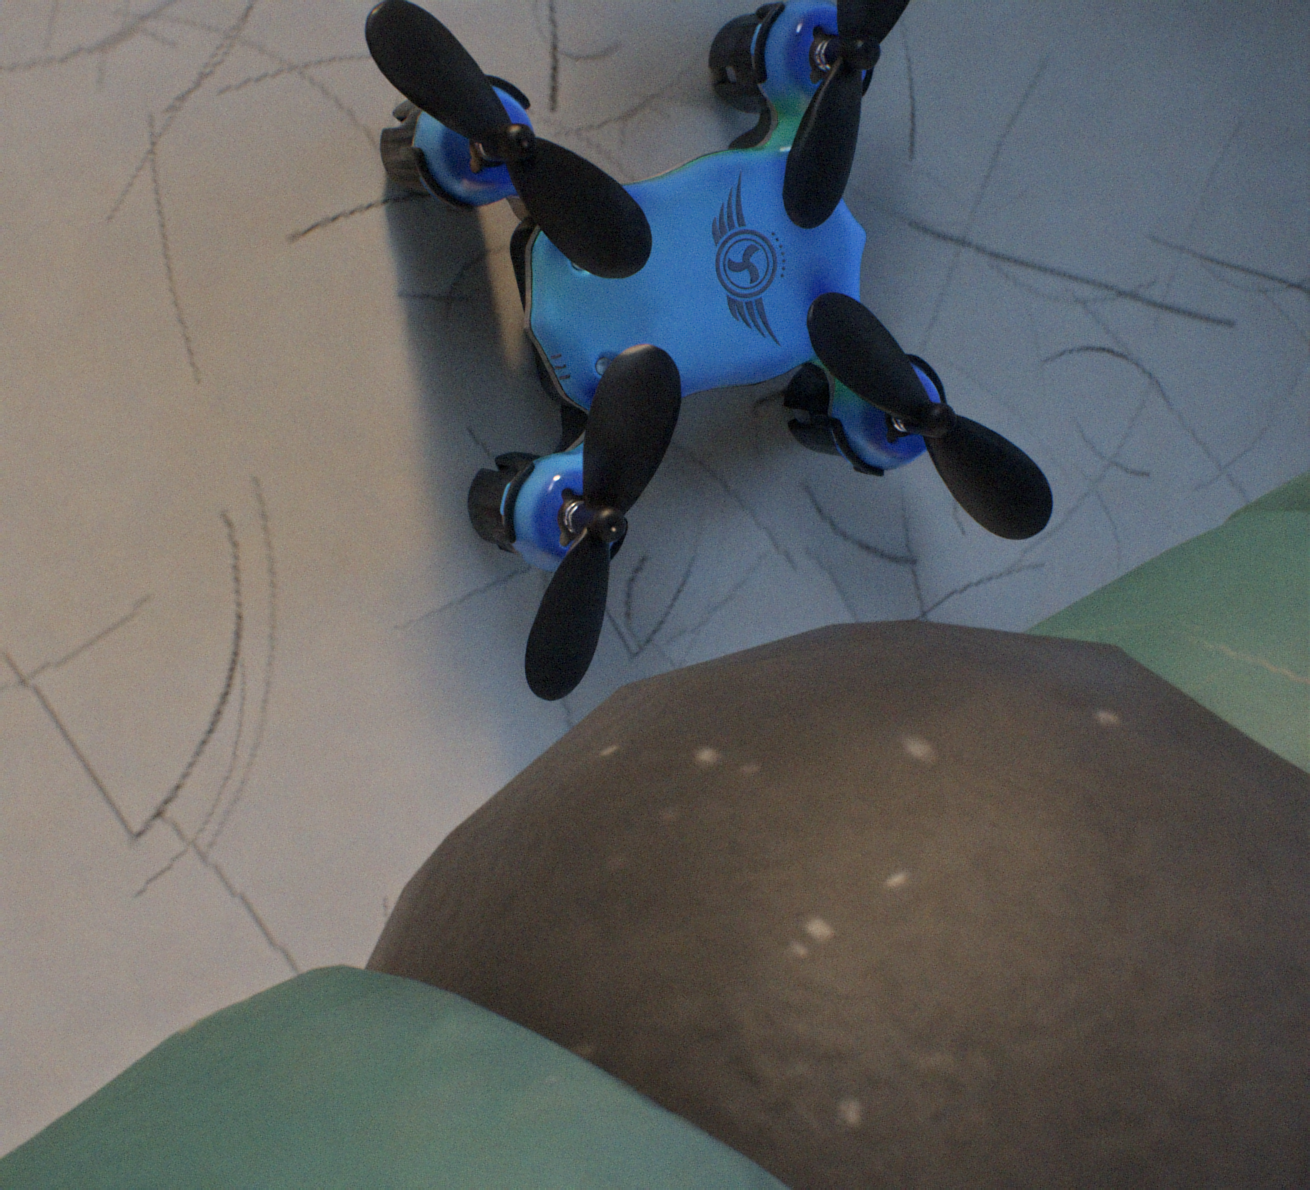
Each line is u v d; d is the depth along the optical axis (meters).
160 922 0.250
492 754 0.261
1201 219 0.285
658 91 0.261
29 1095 0.247
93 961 0.248
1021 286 0.278
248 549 0.250
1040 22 0.276
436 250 0.254
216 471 0.248
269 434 0.249
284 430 0.250
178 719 0.249
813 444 0.264
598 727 0.052
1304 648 0.052
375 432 0.253
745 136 0.257
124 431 0.244
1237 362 0.289
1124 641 0.053
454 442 0.256
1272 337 0.290
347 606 0.254
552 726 0.263
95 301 0.242
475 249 0.255
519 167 0.233
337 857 0.256
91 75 0.240
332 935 0.257
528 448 0.259
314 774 0.255
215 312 0.246
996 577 0.280
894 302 0.273
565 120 0.257
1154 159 0.282
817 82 0.248
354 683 0.255
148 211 0.243
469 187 0.237
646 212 0.244
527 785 0.051
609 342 0.244
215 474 0.248
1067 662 0.051
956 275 0.275
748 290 0.248
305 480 0.251
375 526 0.254
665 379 0.239
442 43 0.229
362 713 0.256
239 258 0.247
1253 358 0.290
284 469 0.250
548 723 0.263
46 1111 0.248
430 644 0.258
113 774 0.247
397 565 0.256
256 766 0.252
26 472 0.241
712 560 0.268
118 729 0.247
